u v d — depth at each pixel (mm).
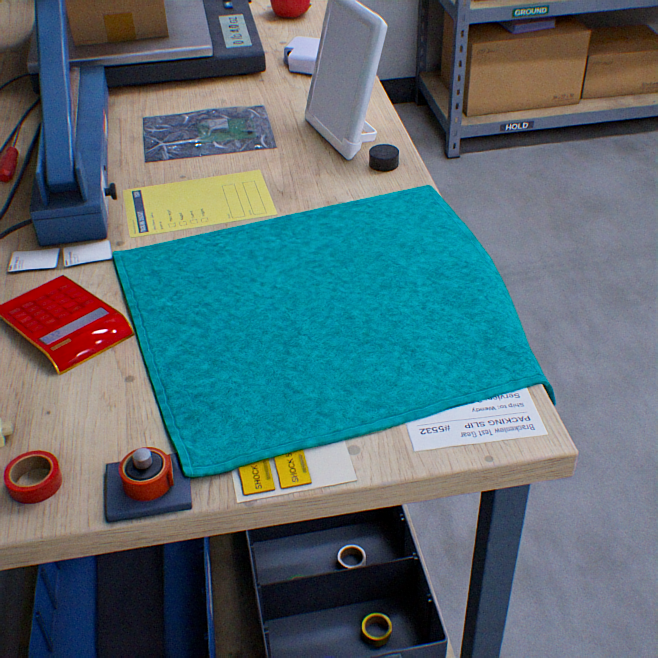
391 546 1602
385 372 995
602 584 1825
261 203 1277
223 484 884
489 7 2845
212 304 1095
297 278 1133
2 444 927
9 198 1274
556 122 3148
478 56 3001
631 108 3168
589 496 1998
